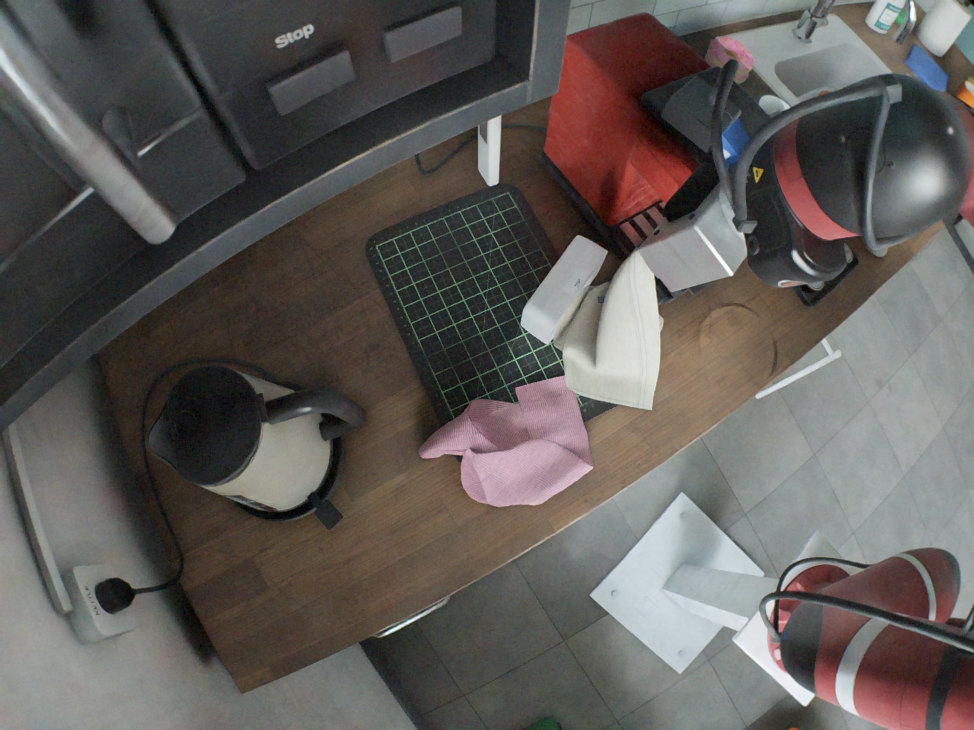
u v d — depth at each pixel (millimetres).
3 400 192
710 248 365
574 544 1531
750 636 769
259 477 522
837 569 780
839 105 230
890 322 1691
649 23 557
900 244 781
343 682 1095
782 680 744
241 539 675
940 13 824
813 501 1539
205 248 210
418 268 762
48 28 86
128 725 415
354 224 785
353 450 705
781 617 760
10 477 457
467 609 1488
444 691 1424
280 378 729
